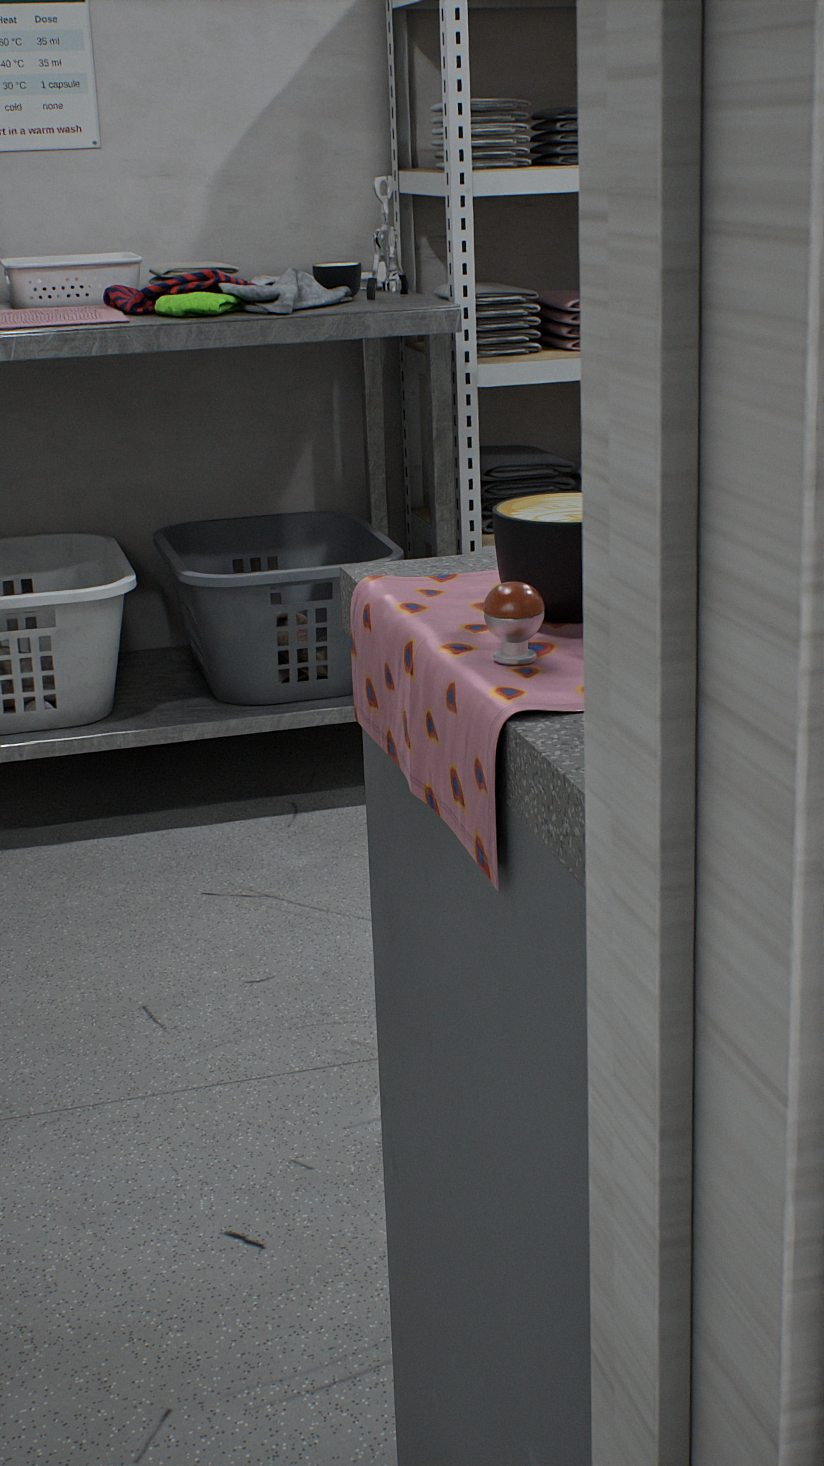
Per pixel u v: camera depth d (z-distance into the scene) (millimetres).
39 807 3391
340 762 3574
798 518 358
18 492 3555
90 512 3603
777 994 392
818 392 350
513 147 3338
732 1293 437
